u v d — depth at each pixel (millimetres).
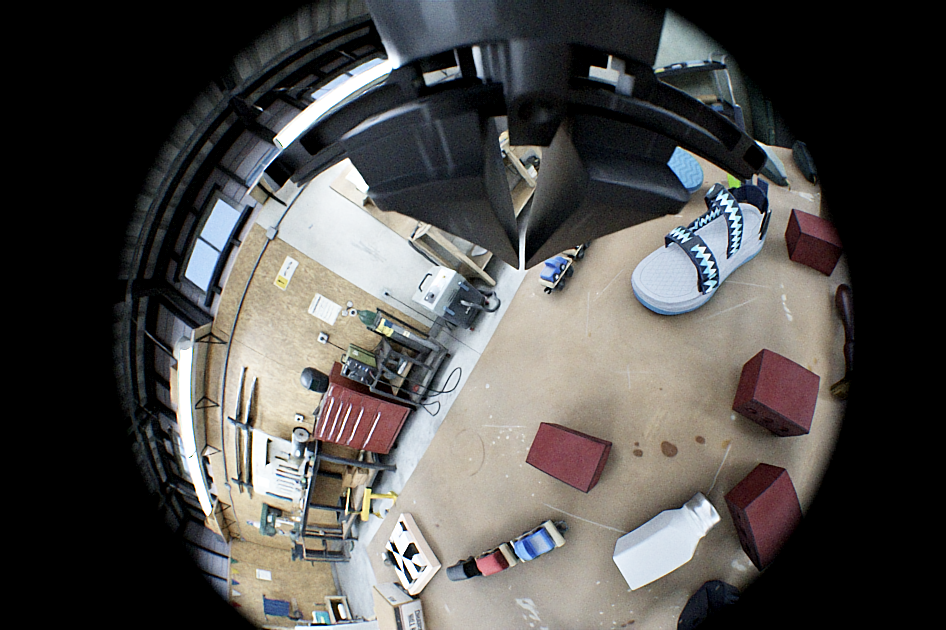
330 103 585
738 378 91
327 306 1543
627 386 186
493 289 1930
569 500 164
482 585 142
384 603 123
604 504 137
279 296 1232
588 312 266
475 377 374
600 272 277
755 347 81
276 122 596
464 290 1630
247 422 1052
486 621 91
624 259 252
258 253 999
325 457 1241
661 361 167
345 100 681
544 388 265
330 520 1833
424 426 1711
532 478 209
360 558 1330
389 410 1662
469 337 1845
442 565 195
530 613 83
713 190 90
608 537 111
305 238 1254
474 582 150
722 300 125
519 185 2274
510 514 197
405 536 243
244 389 1084
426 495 307
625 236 263
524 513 187
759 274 84
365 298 1753
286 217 1076
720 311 125
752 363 71
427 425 1687
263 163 625
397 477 1633
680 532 53
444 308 1541
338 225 1404
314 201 1190
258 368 1185
